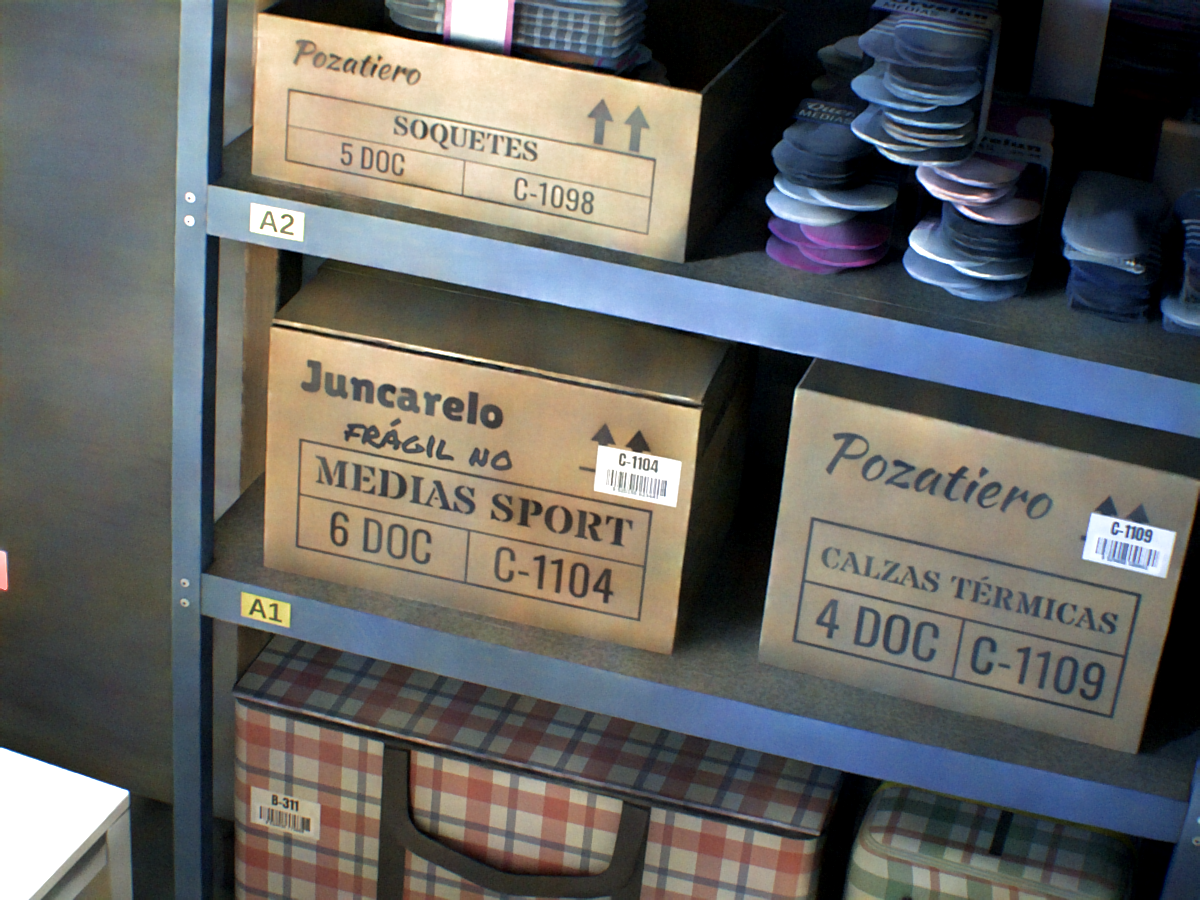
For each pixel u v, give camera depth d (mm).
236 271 2614
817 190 1945
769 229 2057
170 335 2674
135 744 2945
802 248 1976
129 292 2667
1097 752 2070
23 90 2598
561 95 1941
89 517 2816
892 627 2097
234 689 2298
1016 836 2184
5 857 1826
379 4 2250
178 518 2191
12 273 2704
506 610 2183
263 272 2466
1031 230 1945
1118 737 2067
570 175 1968
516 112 1960
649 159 1938
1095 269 1914
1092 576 2013
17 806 1888
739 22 2156
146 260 2642
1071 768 2044
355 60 1988
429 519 2163
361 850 2333
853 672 2129
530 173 1978
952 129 1900
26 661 2943
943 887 2154
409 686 2334
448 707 2307
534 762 2237
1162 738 2098
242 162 2092
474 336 2119
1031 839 2181
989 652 2075
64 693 2945
